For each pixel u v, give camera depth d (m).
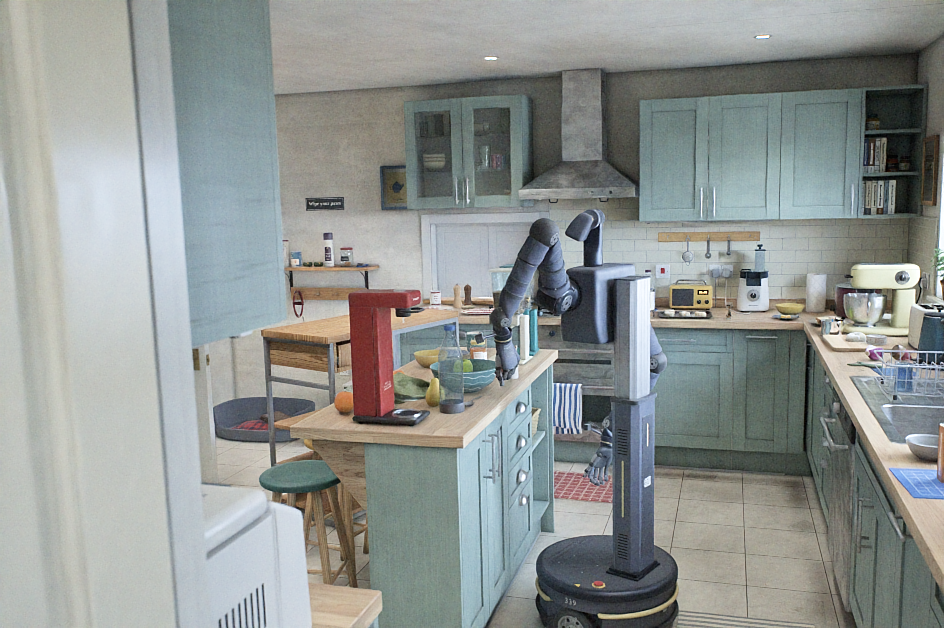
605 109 5.371
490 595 3.068
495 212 5.747
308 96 6.014
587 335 3.014
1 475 0.635
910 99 4.931
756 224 5.277
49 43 0.669
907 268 4.180
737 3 3.489
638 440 3.017
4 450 0.637
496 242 5.876
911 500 2.008
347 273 6.121
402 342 5.442
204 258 1.052
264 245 1.187
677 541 4.048
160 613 0.813
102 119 0.727
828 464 3.807
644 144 5.097
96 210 0.722
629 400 2.996
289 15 3.505
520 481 3.454
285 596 1.344
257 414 6.381
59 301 0.689
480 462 2.915
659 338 4.984
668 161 5.079
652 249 5.478
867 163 4.814
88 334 0.715
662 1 3.418
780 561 3.802
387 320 2.830
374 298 2.744
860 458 2.902
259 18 1.165
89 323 0.716
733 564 3.784
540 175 5.256
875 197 4.826
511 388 3.280
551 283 2.843
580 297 2.991
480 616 2.947
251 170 1.151
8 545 0.642
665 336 4.972
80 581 0.719
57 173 0.679
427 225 5.883
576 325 3.022
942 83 4.323
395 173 5.898
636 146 5.425
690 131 5.020
